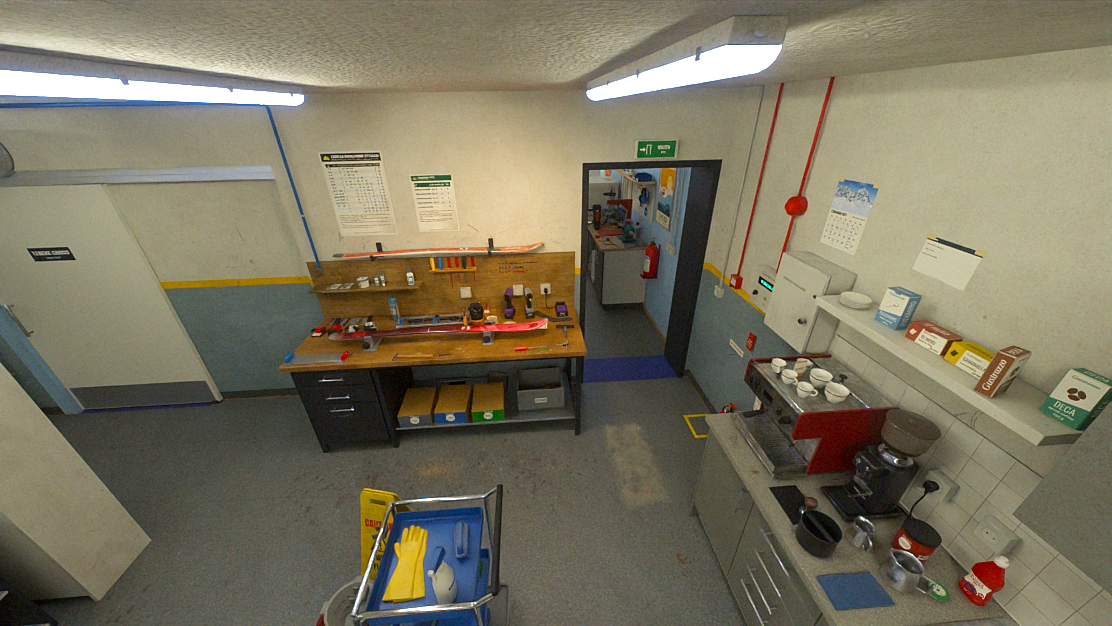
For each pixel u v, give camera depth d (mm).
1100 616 1091
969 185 1367
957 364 1313
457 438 3248
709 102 2759
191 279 3159
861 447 1707
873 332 1533
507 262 3195
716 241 3203
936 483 1477
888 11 620
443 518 1733
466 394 3299
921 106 1517
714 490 2210
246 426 3414
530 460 3030
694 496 2498
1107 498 858
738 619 2064
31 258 2943
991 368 1153
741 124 2757
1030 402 1149
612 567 2309
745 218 2765
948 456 1472
